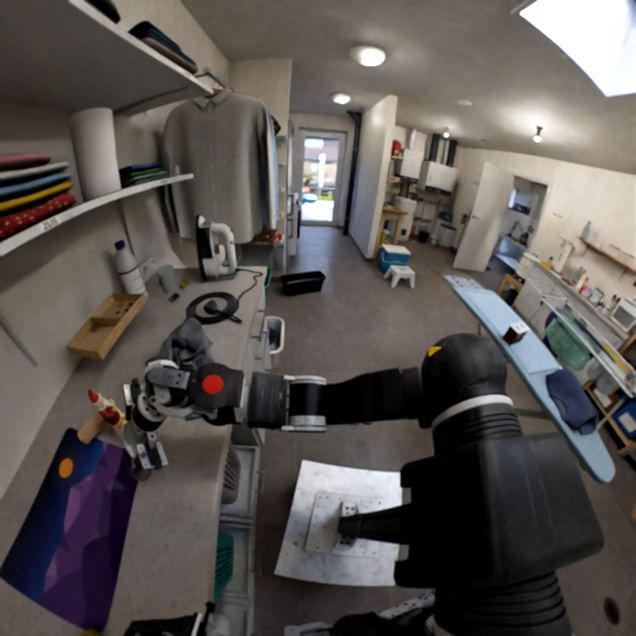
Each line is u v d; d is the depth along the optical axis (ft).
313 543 1.590
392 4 1.328
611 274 3.492
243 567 1.721
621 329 2.740
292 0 1.458
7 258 0.671
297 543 1.600
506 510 0.216
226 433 1.343
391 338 6.574
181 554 0.647
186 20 1.428
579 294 4.387
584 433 1.125
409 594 1.551
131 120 1.665
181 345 1.744
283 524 2.704
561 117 2.222
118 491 0.816
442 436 0.565
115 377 1.525
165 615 0.336
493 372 0.563
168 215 3.300
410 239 15.589
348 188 12.663
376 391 0.816
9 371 0.697
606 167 2.600
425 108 6.514
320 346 6.168
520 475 0.264
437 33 1.739
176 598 0.427
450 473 0.411
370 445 3.962
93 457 0.922
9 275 0.709
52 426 0.951
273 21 2.044
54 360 1.216
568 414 1.358
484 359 0.612
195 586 0.514
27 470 0.586
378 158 8.336
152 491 0.906
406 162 11.867
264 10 1.677
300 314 7.273
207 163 2.641
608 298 3.703
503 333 2.600
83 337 1.557
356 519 1.360
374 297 8.390
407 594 1.558
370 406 0.802
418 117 8.095
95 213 1.645
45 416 0.985
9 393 0.664
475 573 0.165
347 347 6.189
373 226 9.949
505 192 8.566
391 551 1.480
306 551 1.528
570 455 0.253
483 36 1.338
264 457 3.678
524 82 1.938
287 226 7.932
